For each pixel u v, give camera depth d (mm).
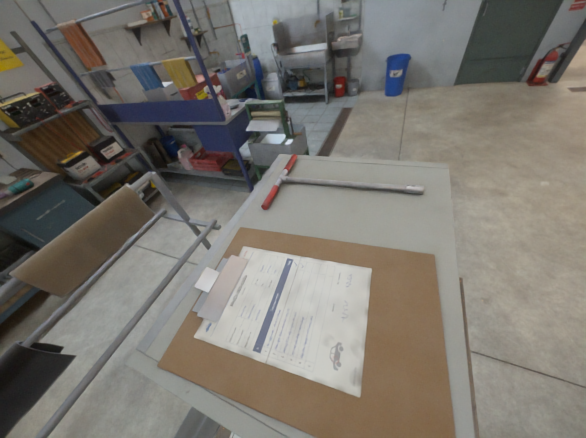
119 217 757
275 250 351
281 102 1840
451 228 327
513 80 3398
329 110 3882
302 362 240
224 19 3990
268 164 2274
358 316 262
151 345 284
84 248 681
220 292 311
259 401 224
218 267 346
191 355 265
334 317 266
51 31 2039
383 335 245
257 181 2766
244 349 259
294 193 445
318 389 222
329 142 3131
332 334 254
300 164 514
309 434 203
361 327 254
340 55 3755
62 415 578
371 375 223
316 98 4390
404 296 269
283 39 4019
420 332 241
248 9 3951
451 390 207
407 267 294
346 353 239
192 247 899
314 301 284
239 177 2570
